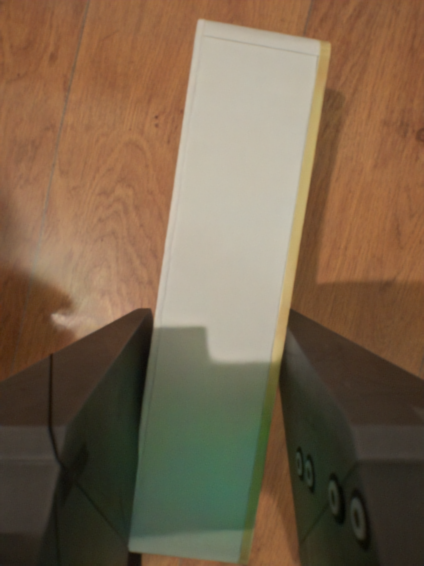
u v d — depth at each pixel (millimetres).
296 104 125
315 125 125
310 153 126
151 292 197
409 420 68
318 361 96
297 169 126
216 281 126
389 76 197
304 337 115
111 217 195
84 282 196
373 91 197
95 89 191
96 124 192
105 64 191
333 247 200
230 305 127
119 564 104
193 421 129
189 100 123
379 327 203
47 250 194
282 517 206
